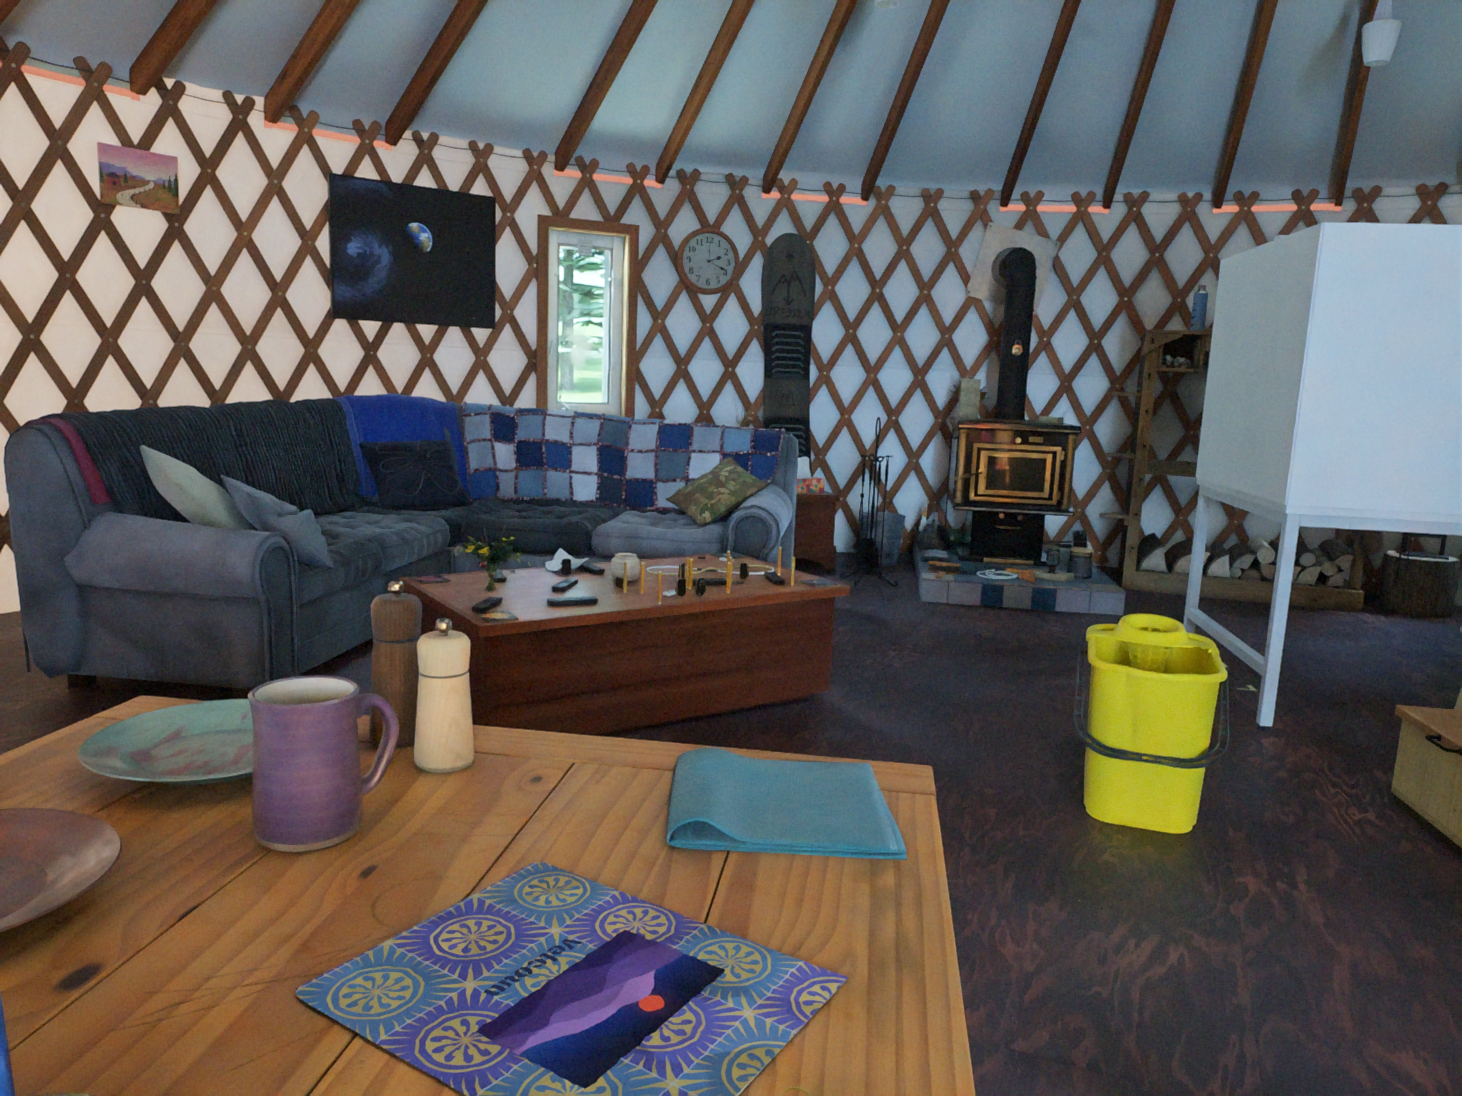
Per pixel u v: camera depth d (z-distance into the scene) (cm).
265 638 315.6
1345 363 318.5
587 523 460.1
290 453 426.0
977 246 633.6
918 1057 53.4
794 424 626.6
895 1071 52.2
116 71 435.7
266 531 331.1
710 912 67.0
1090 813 267.9
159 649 321.5
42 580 316.7
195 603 316.7
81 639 323.3
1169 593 570.1
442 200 536.2
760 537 435.8
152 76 429.0
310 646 345.9
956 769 296.2
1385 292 313.7
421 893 67.8
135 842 73.1
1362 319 315.8
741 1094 50.1
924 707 351.8
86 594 321.3
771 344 623.1
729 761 89.4
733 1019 55.6
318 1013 54.9
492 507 502.1
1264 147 554.1
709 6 469.9
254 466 399.6
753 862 74.1
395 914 65.1
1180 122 543.5
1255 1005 187.3
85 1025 53.1
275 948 60.8
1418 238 310.1
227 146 470.3
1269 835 260.4
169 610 318.5
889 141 563.4
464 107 518.3
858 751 307.3
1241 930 213.5
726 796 82.9
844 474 655.2
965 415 588.8
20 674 346.1
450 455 509.7
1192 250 611.1
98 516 319.7
